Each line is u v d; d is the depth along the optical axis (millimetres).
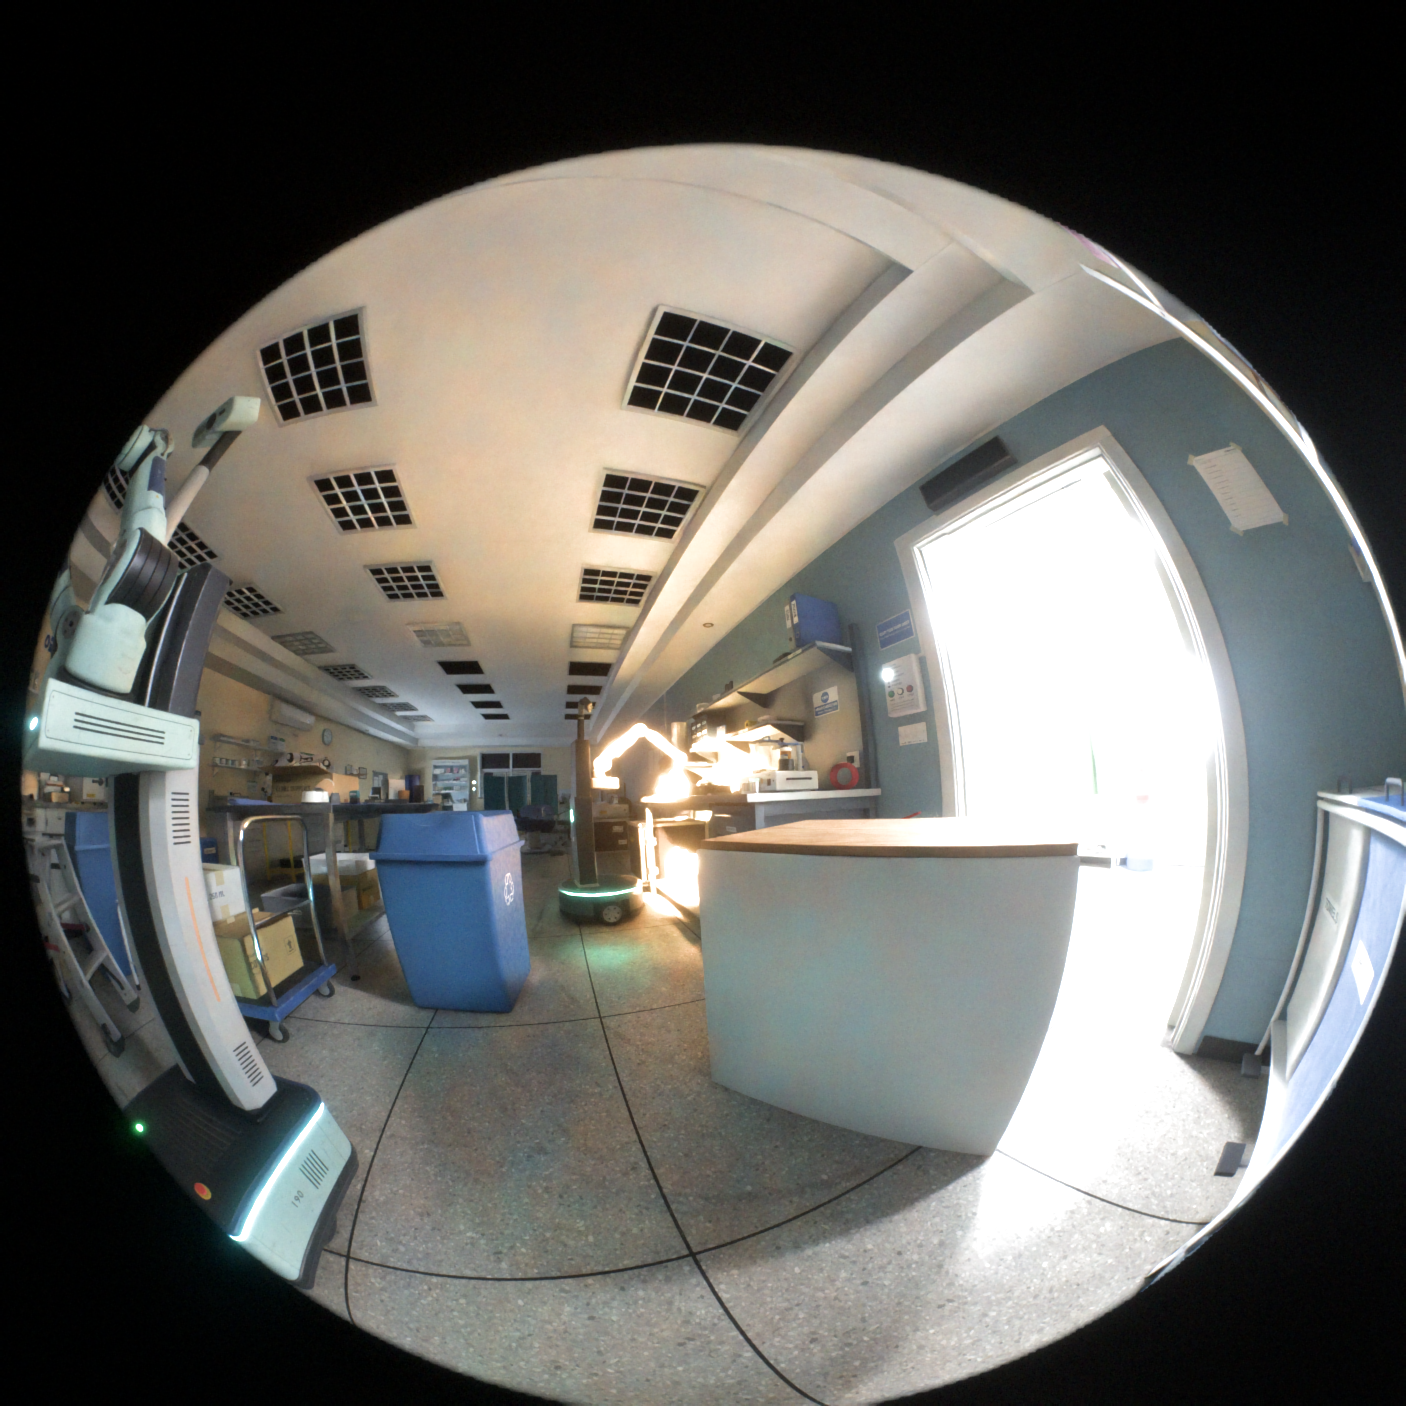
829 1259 241
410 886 1057
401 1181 285
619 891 2323
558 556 2328
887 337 586
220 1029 177
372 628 2691
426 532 1689
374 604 2309
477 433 1061
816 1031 675
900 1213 319
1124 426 364
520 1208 329
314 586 1737
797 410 1044
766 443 1262
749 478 1519
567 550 2272
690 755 4116
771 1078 731
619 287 445
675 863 2818
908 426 926
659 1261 253
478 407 903
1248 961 286
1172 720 1821
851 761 1780
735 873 806
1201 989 391
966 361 529
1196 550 375
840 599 1852
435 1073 700
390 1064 669
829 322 628
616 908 2320
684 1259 262
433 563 2028
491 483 1447
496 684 5118
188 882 217
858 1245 263
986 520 1070
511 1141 522
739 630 2972
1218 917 407
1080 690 2633
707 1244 300
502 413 985
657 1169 504
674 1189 446
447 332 432
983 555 1801
